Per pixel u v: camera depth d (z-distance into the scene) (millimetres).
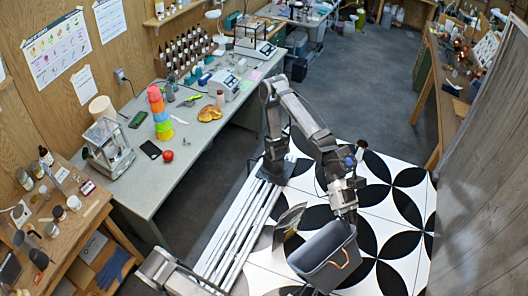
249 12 3036
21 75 958
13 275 773
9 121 958
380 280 926
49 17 991
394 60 3944
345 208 796
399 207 1151
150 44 1837
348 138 2735
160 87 1924
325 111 3001
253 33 2508
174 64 1949
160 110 1447
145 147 1546
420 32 4996
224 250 996
